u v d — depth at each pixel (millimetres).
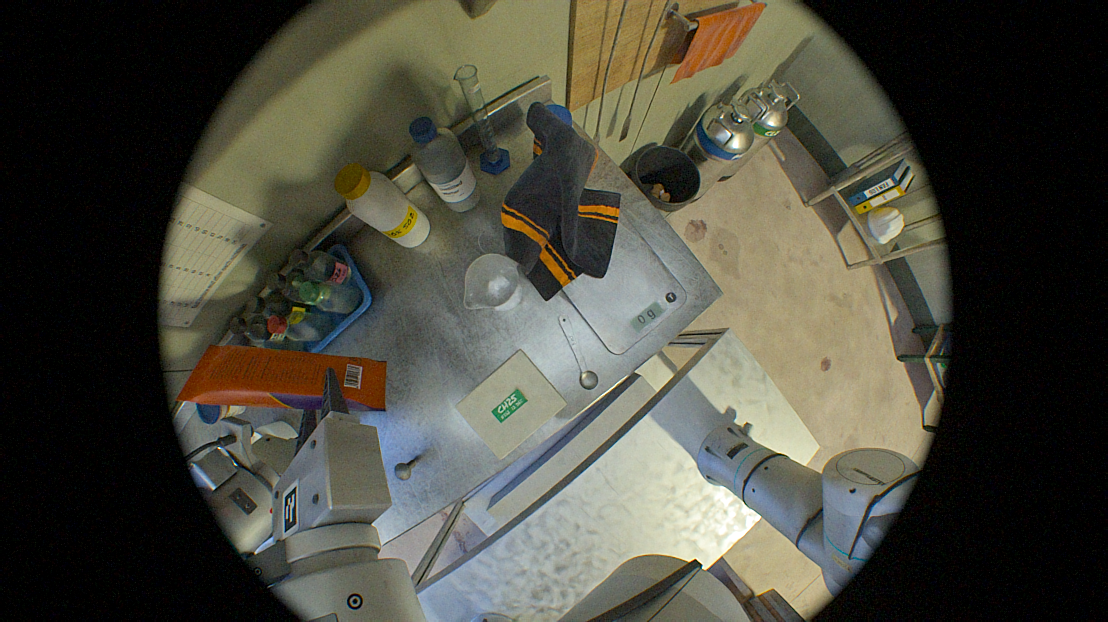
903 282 1304
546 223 399
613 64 522
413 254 463
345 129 323
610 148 933
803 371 1315
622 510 563
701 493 564
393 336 448
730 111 889
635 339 428
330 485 126
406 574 132
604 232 440
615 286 437
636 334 429
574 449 1048
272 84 204
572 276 434
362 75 275
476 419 422
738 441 514
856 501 199
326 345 447
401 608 107
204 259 285
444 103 400
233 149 223
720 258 1383
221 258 310
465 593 538
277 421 423
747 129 885
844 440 1266
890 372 1304
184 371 375
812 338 1334
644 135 1001
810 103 1239
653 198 1041
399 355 445
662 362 1181
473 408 424
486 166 475
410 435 431
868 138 1063
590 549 552
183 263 257
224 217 273
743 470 441
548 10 342
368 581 106
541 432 431
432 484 422
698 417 584
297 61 204
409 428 432
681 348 1335
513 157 482
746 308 1354
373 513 143
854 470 230
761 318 1348
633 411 1062
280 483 157
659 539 553
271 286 338
